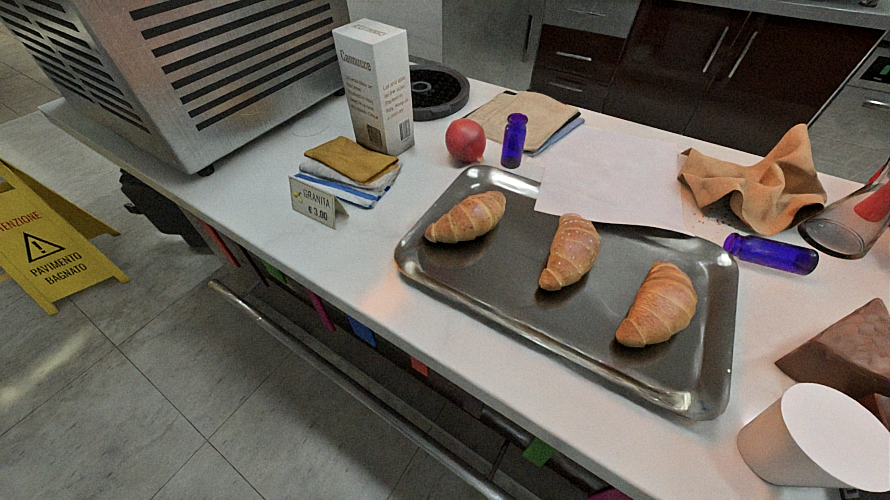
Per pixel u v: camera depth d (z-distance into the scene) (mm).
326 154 620
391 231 533
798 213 526
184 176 628
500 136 682
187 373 1328
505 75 2010
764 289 455
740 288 457
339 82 755
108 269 1547
